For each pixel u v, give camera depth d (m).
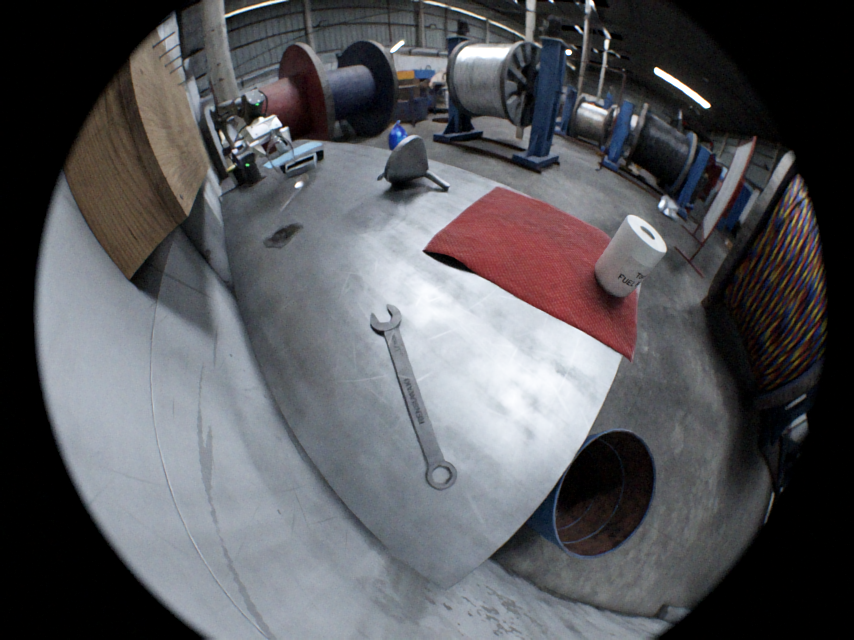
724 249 2.058
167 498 0.052
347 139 3.921
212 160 1.701
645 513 0.285
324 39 2.939
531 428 0.199
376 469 0.182
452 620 0.130
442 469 0.182
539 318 0.271
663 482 0.591
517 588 0.346
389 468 0.183
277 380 0.232
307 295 0.303
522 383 0.227
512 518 0.149
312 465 0.379
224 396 0.269
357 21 2.869
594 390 0.213
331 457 0.187
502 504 0.158
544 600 0.281
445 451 0.192
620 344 0.241
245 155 0.544
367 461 0.187
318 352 0.253
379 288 0.304
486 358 0.245
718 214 1.020
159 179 0.106
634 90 8.148
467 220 0.386
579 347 0.245
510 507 0.156
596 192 2.321
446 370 0.239
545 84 1.634
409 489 0.172
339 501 0.337
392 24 3.519
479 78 1.817
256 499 0.166
